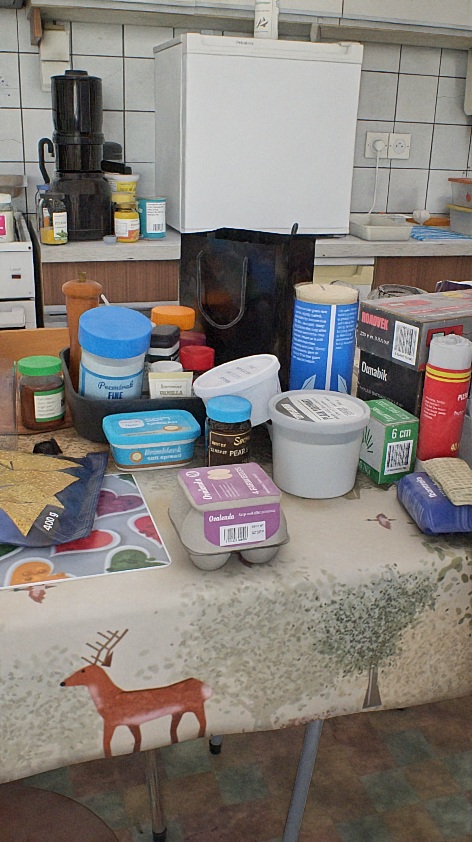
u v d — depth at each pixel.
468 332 0.958
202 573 0.719
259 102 1.950
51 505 0.789
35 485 0.825
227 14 2.052
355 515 0.836
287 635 0.727
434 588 0.764
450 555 0.766
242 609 0.705
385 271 2.164
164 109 2.144
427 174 2.715
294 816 1.148
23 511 0.767
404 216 2.502
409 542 0.785
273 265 1.102
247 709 0.742
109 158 2.206
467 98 2.560
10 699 0.664
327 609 0.732
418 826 1.367
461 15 2.219
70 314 1.113
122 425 0.942
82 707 0.690
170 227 2.281
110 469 0.926
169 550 0.756
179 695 0.718
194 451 0.985
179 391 1.010
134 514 0.819
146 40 2.294
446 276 2.227
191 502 0.701
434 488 0.811
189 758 1.506
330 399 0.912
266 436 1.040
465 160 2.737
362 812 1.395
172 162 2.097
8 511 0.758
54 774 1.455
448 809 1.404
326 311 1.086
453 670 0.808
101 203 1.944
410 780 1.468
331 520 0.824
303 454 0.849
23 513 0.763
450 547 0.777
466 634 0.797
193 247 1.172
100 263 1.928
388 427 0.886
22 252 1.840
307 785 1.133
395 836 1.346
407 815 1.390
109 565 0.724
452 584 0.770
